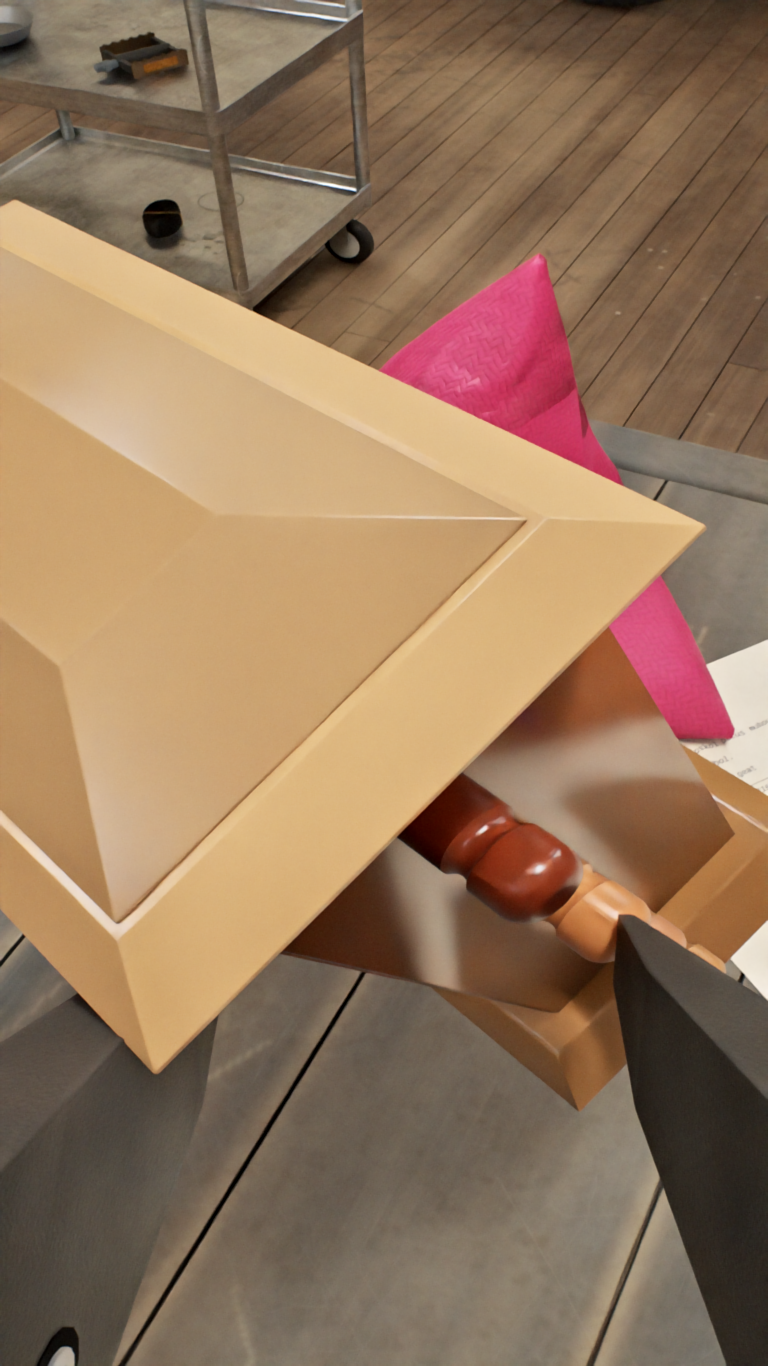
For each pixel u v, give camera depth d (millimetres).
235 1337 297
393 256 2216
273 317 2092
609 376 1943
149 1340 297
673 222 2264
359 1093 336
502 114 2595
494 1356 292
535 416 430
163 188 2125
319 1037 348
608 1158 322
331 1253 309
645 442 524
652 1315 297
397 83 2719
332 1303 301
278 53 1766
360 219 2311
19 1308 76
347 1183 320
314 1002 355
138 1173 97
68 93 1666
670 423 1856
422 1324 297
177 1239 313
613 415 1875
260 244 1984
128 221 2050
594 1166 321
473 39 2871
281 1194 319
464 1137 327
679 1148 100
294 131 2574
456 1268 306
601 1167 321
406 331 2050
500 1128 329
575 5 2991
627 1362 290
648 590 425
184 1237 313
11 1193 74
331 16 1848
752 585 464
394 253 2223
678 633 415
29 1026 94
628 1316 297
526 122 2566
